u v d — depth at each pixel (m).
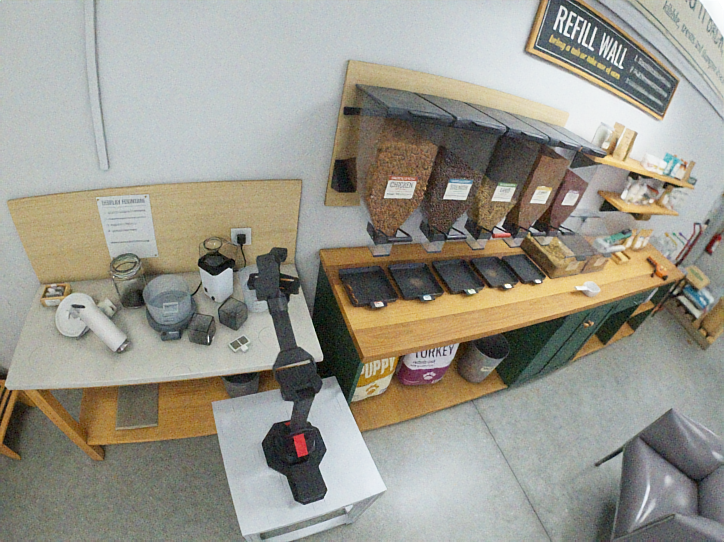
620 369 2.529
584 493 1.640
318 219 1.503
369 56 1.101
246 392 1.553
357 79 1.126
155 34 0.814
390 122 1.176
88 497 1.164
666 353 2.805
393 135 1.101
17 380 0.816
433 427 1.915
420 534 1.415
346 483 1.001
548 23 1.156
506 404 2.115
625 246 2.347
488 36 1.162
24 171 0.876
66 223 1.050
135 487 1.291
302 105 1.149
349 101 1.174
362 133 1.121
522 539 1.417
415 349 1.275
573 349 2.190
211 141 1.117
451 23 1.091
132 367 1.007
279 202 1.355
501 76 1.302
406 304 1.431
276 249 1.005
